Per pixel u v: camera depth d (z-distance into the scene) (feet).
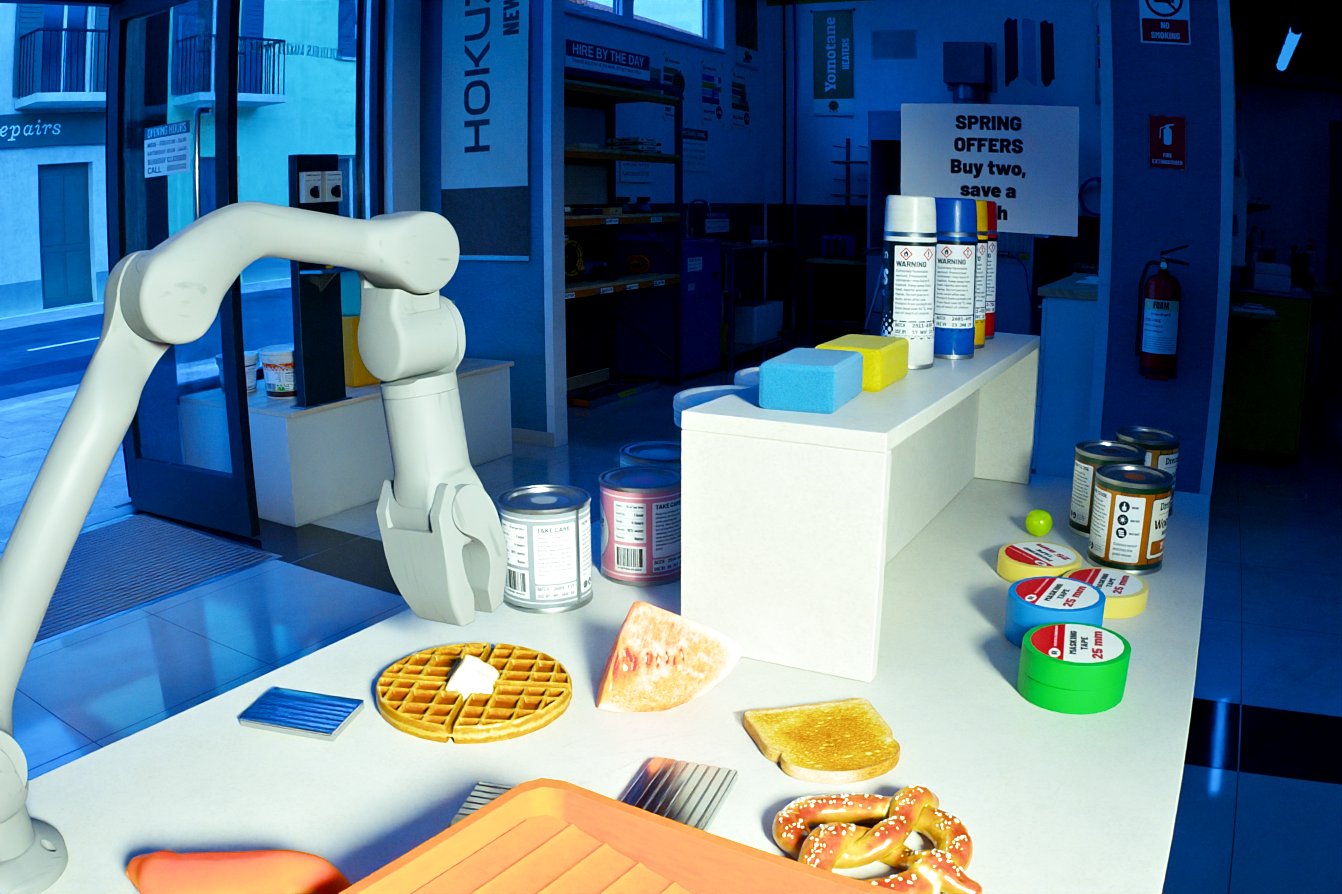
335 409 13.101
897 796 2.300
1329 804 6.041
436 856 1.826
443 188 17.095
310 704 2.838
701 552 3.285
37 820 2.061
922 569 4.062
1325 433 17.933
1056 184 5.042
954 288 4.219
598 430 18.245
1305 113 21.671
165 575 10.804
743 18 27.130
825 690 3.048
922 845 2.230
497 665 3.130
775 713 2.831
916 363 4.012
